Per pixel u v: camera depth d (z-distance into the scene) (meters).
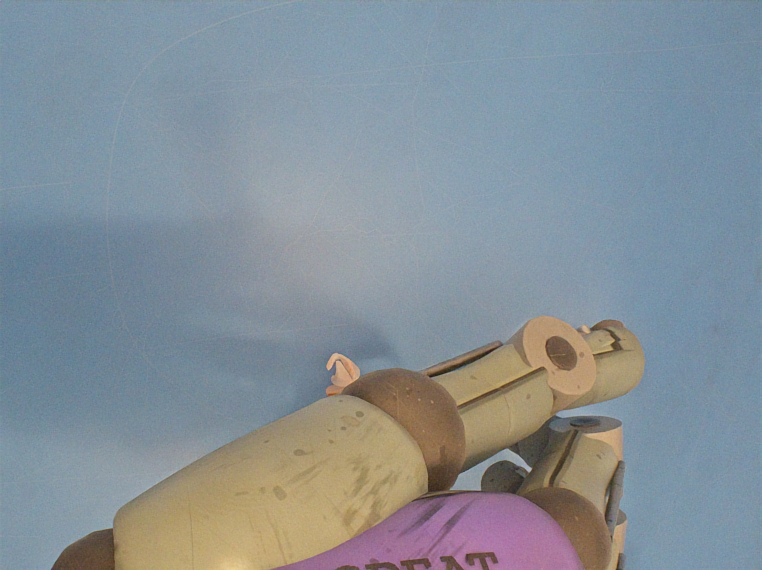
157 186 0.208
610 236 0.215
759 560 0.217
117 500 0.206
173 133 0.209
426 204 0.212
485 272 0.213
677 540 0.215
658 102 0.217
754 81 0.219
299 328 0.210
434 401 0.081
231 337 0.209
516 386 0.090
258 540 0.055
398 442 0.072
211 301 0.209
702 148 0.217
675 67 0.217
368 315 0.211
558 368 0.097
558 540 0.066
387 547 0.058
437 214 0.212
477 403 0.085
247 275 0.209
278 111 0.210
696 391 0.216
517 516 0.067
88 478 0.206
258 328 0.209
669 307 0.216
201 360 0.208
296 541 0.056
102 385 0.207
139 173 0.208
